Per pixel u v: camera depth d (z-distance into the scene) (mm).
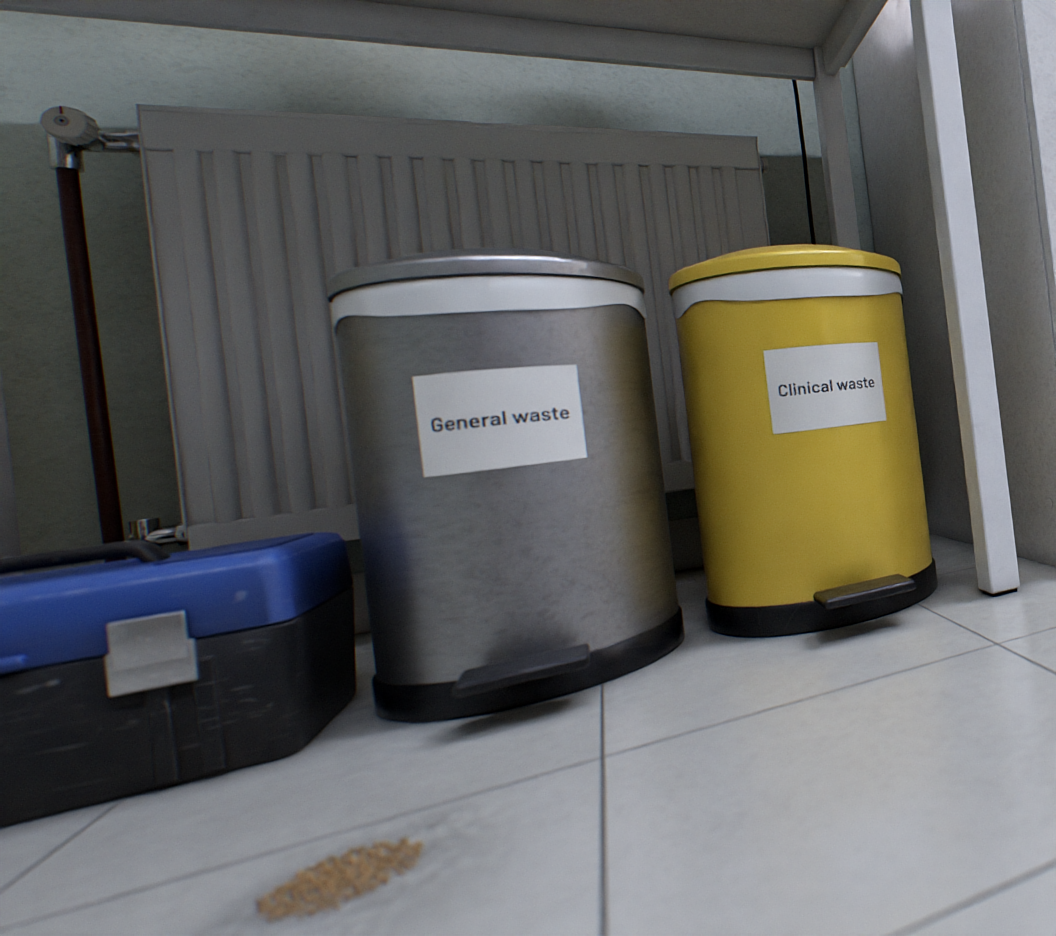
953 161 835
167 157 906
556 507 678
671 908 351
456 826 454
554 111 1179
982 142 993
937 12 837
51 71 933
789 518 778
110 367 941
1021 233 930
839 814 416
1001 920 316
